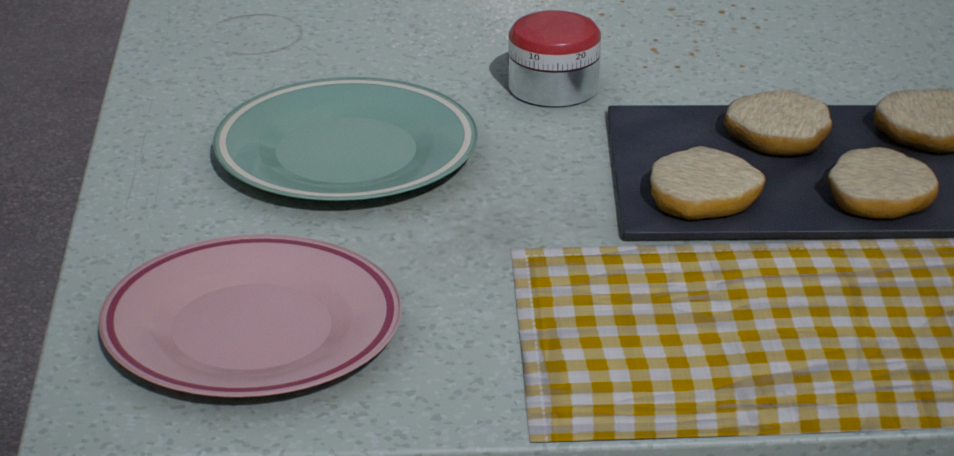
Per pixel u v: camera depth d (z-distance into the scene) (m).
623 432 1.062
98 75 2.872
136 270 1.170
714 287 1.179
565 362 1.117
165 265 1.176
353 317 1.139
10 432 2.160
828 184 1.264
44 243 2.488
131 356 1.097
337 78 1.371
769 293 1.173
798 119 1.293
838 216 1.231
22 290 2.399
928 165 1.284
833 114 1.342
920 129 1.284
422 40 1.456
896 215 1.220
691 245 1.218
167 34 1.468
